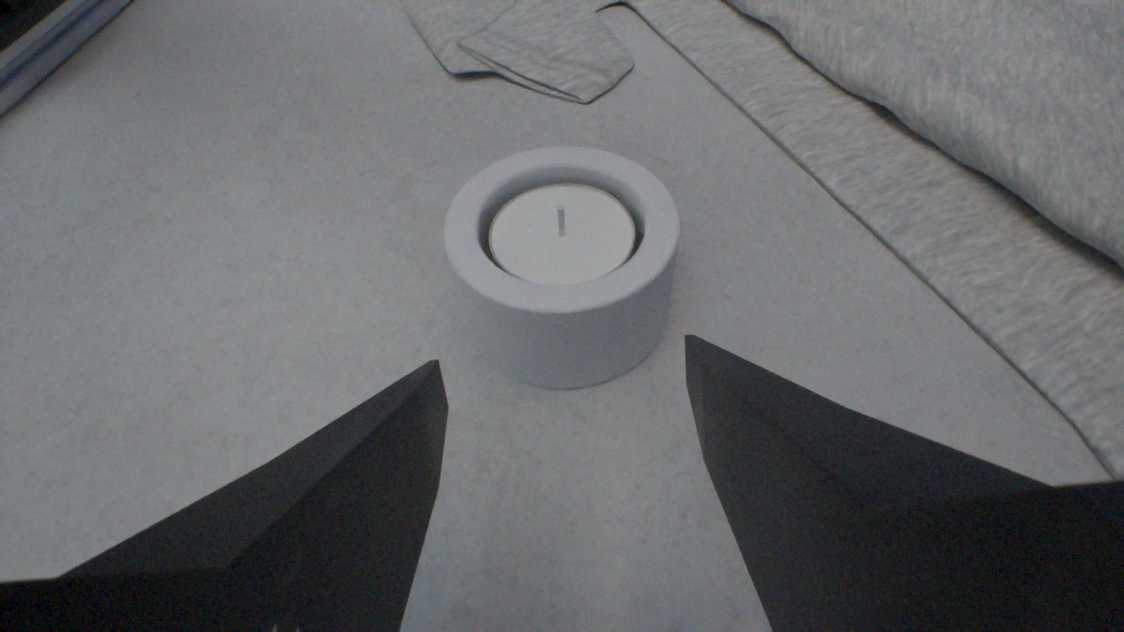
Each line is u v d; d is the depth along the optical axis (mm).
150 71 271
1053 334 167
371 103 251
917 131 219
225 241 203
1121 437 148
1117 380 158
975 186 205
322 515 68
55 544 142
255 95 257
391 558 83
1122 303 173
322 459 73
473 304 149
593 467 150
